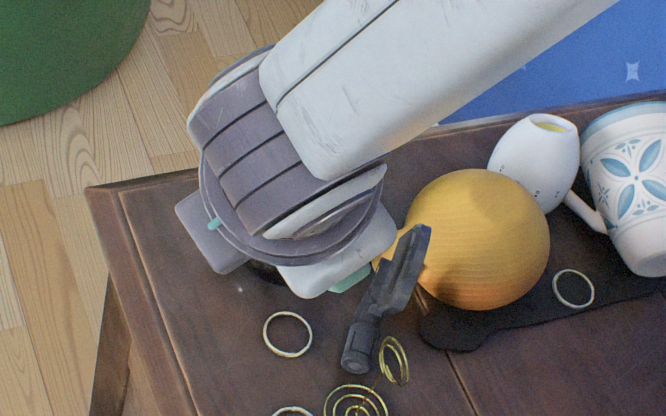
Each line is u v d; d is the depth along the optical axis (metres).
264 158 0.310
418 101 0.259
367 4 0.254
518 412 0.671
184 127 1.389
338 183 0.316
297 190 0.308
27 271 1.213
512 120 0.818
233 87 0.310
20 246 1.229
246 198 0.318
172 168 1.347
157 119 1.385
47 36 1.215
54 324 1.184
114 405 0.831
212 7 1.526
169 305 0.654
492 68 0.254
